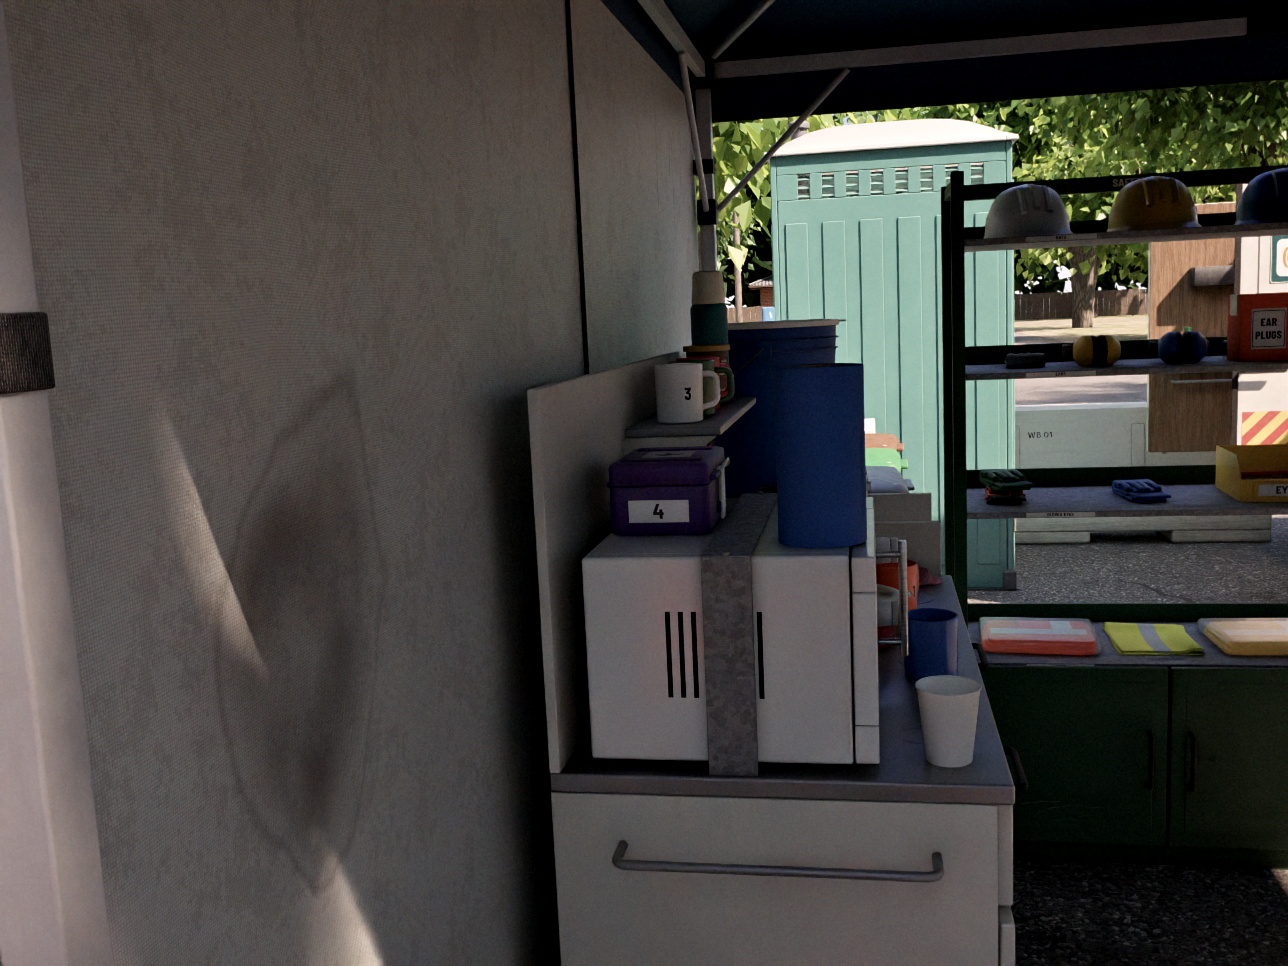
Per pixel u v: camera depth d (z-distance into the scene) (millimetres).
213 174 896
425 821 1281
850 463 1472
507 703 1567
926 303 5783
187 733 853
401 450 1247
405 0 1288
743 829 1480
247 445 933
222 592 901
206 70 892
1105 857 3048
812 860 1470
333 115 1102
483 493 1479
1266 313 2885
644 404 2127
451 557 1375
